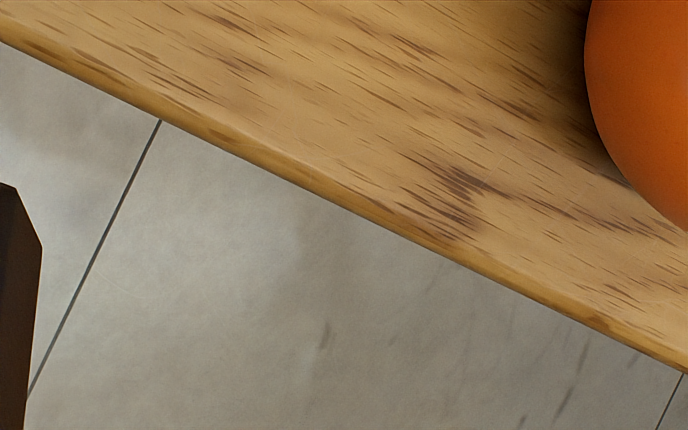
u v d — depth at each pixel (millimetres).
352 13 305
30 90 1338
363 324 1551
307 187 312
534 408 1678
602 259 348
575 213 342
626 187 347
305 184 311
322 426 1556
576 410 1706
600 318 353
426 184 322
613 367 1717
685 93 299
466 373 1625
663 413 1767
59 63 281
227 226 1456
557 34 329
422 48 314
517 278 339
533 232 338
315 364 1536
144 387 1454
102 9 281
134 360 1443
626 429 1747
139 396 1453
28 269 82
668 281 359
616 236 349
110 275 1412
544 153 334
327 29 303
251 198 1461
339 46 305
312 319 1522
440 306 1590
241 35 295
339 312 1535
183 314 1455
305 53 302
